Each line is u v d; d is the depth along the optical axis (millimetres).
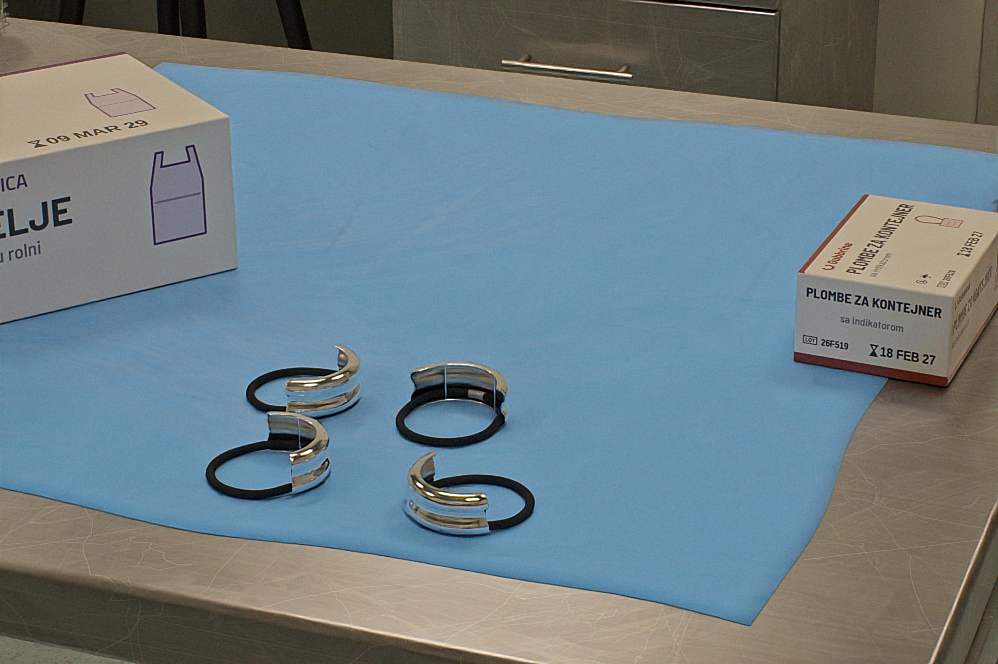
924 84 3471
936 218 1279
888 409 1185
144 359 1245
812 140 1540
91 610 1046
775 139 1543
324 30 3788
